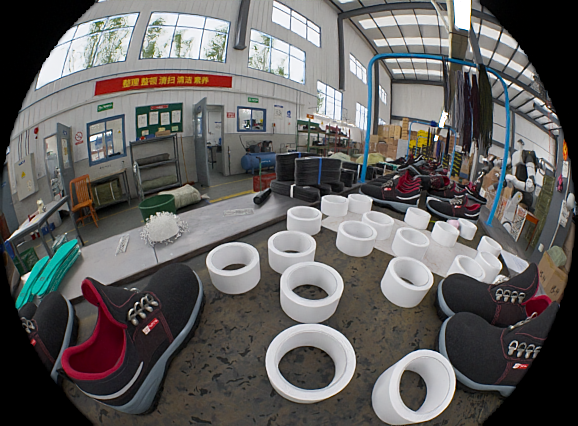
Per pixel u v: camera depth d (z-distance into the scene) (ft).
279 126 18.033
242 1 7.558
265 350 0.626
